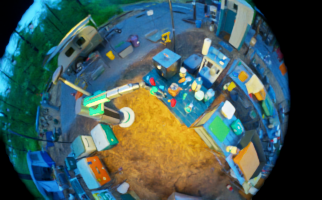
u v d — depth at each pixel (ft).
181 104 3.546
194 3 6.108
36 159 4.709
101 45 13.456
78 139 4.621
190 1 14.636
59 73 1.987
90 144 5.065
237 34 3.737
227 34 6.394
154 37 9.096
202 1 12.178
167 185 3.941
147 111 6.367
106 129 5.852
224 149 2.014
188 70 6.174
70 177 5.807
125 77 8.191
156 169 4.672
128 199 3.469
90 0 13.966
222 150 2.037
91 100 3.073
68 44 7.932
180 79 3.950
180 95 3.692
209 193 2.445
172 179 4.056
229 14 3.430
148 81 4.438
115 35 13.324
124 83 7.956
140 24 12.413
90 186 2.884
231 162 1.622
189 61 5.886
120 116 6.292
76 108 3.301
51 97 15.825
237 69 2.824
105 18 19.770
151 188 4.113
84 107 3.426
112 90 2.772
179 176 4.012
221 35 6.649
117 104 7.374
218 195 1.912
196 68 5.884
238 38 3.990
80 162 3.665
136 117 6.454
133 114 6.434
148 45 9.067
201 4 13.179
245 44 4.700
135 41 8.785
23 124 10.909
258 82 1.286
